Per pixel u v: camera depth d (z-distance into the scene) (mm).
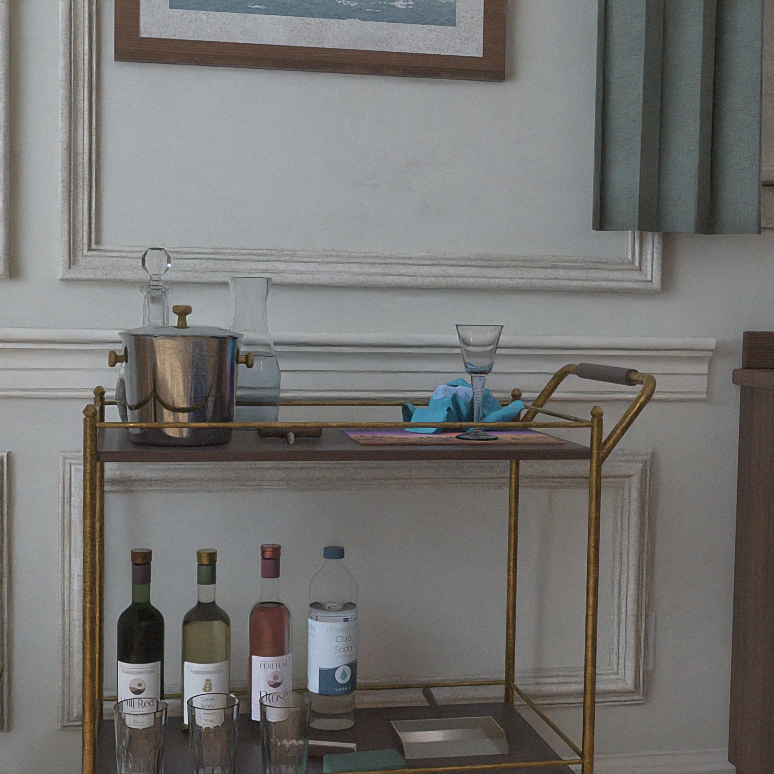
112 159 2130
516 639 2320
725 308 2362
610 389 2316
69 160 2093
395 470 2225
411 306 2245
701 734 2404
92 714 1706
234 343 1790
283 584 2230
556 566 2327
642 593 2342
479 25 2225
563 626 2337
